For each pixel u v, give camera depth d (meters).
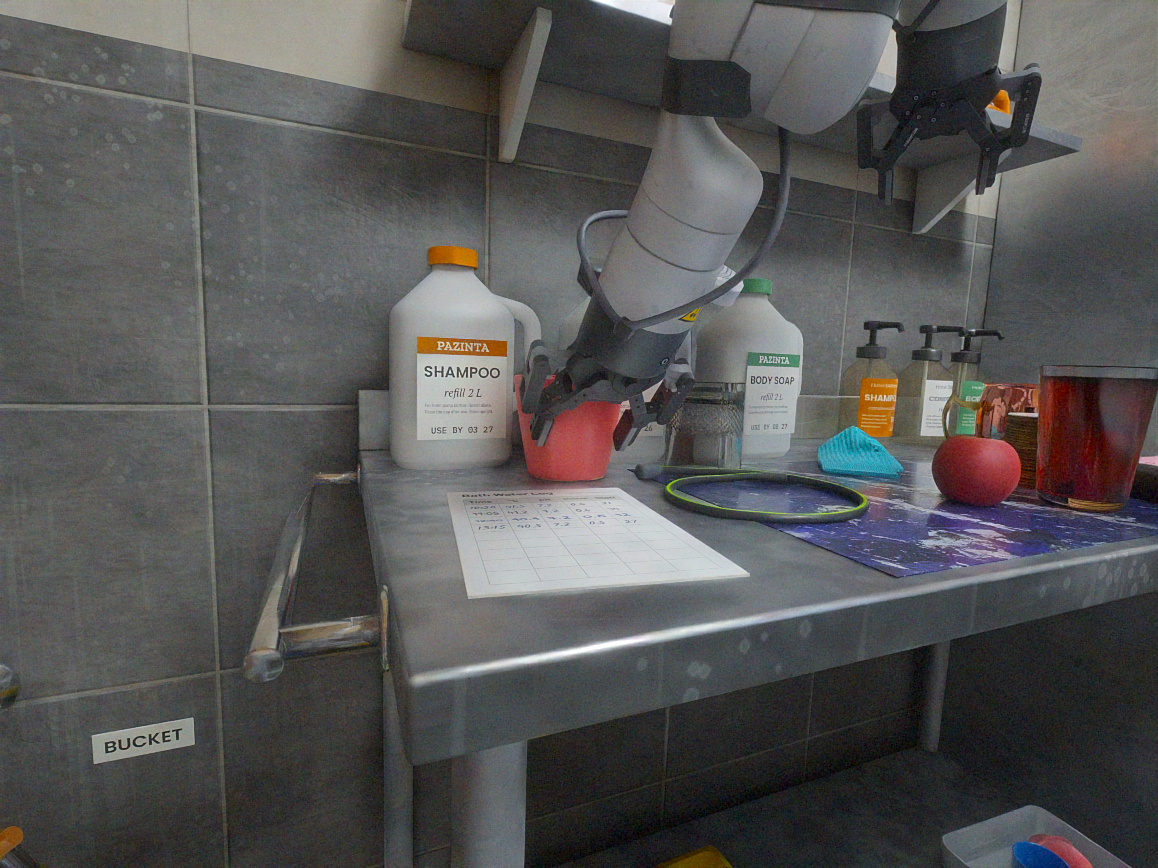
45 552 0.568
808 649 0.269
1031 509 0.478
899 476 0.595
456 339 0.549
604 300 0.378
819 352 0.927
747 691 0.958
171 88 0.561
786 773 1.020
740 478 0.543
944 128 0.515
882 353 0.816
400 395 0.550
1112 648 0.901
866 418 0.813
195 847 0.655
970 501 0.478
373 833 0.735
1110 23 0.891
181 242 0.579
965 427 0.896
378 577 0.334
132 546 0.595
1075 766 0.949
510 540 0.345
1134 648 0.876
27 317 0.540
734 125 0.805
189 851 0.653
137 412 0.582
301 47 0.598
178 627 0.621
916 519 0.432
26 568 0.563
